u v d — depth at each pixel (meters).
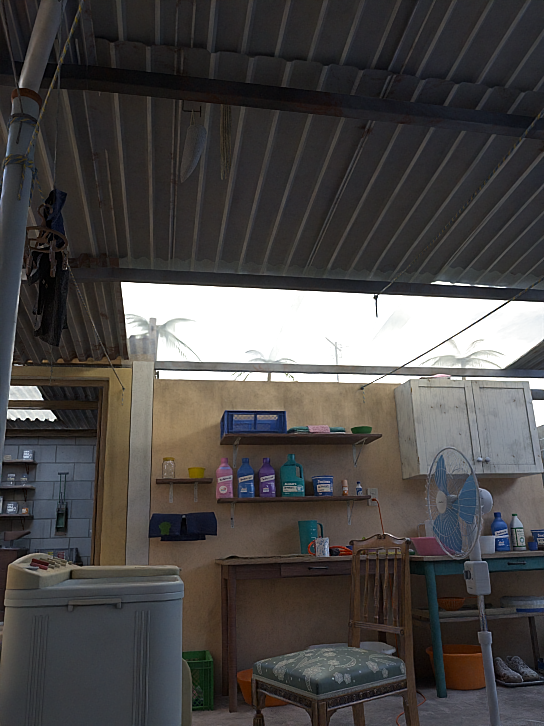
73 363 4.209
